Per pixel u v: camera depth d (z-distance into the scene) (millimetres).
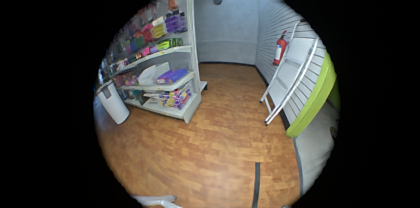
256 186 420
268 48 1393
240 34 2212
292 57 539
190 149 692
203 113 1046
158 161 567
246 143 724
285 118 826
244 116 988
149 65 983
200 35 2482
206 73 2208
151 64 967
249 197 361
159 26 479
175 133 819
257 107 1105
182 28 545
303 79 527
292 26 467
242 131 830
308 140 607
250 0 1238
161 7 416
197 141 757
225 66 2775
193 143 740
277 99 748
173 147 695
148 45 767
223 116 1000
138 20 425
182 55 829
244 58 2748
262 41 1736
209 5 1627
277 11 611
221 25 2122
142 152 600
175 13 416
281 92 697
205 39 2575
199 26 2243
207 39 2555
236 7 1555
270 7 751
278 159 554
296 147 591
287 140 680
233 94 1361
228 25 2080
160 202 204
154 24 479
